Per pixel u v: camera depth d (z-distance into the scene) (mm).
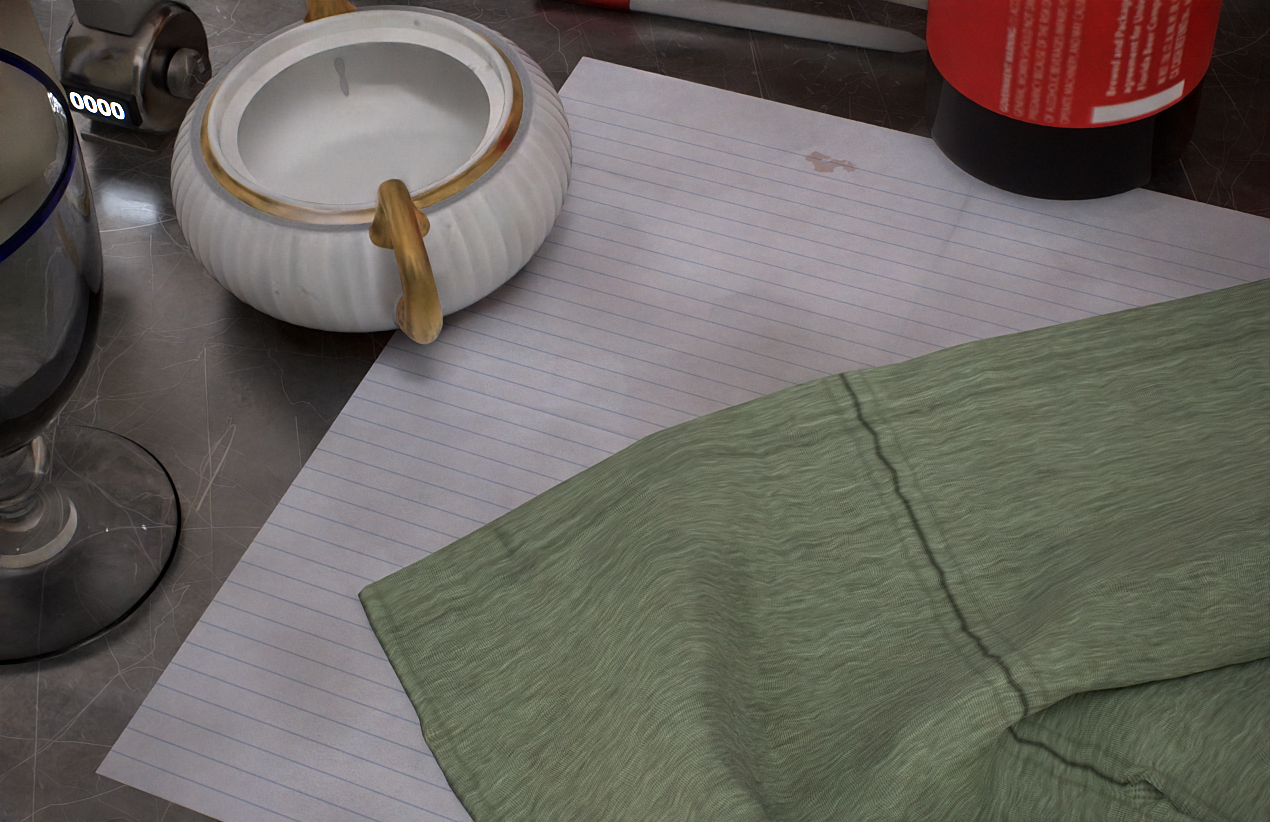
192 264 637
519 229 582
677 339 603
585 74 686
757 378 591
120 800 510
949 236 625
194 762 516
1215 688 500
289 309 580
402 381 598
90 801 510
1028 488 553
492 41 617
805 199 639
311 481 575
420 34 625
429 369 601
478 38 613
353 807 504
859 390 578
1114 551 523
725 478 551
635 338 604
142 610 549
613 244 631
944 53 615
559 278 623
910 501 551
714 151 657
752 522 542
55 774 516
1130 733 490
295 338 613
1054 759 497
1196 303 594
